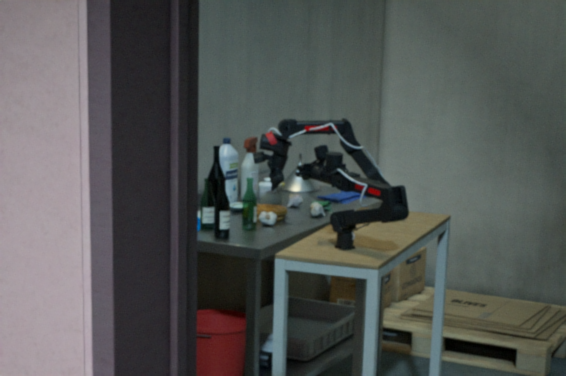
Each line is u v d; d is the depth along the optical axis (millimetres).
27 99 1528
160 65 1546
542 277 6752
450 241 6968
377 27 6774
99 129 1486
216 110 5447
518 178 6685
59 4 1471
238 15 5482
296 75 6044
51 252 1568
